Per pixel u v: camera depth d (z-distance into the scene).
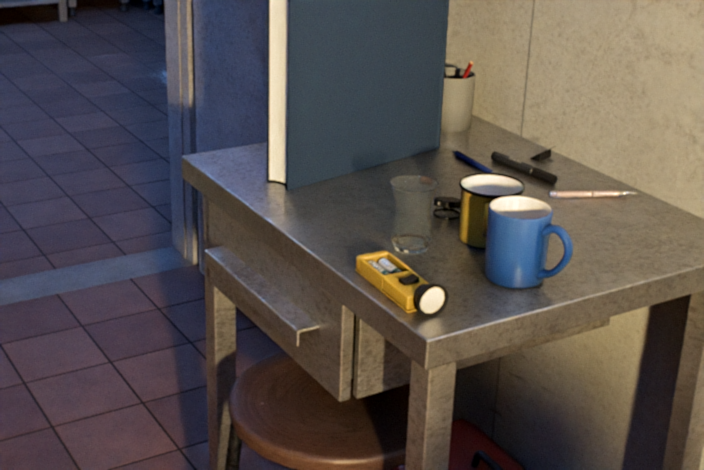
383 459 1.573
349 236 1.541
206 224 1.848
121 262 3.182
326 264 1.456
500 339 1.338
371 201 1.662
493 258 1.402
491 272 1.412
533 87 1.949
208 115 2.872
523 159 1.855
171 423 2.439
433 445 1.380
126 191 3.684
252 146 1.873
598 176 1.792
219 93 2.789
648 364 1.827
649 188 1.754
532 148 1.909
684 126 1.669
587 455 2.004
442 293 1.325
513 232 1.371
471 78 1.951
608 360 1.910
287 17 1.607
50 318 2.862
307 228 1.562
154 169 3.881
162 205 3.583
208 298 1.899
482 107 2.084
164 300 2.974
